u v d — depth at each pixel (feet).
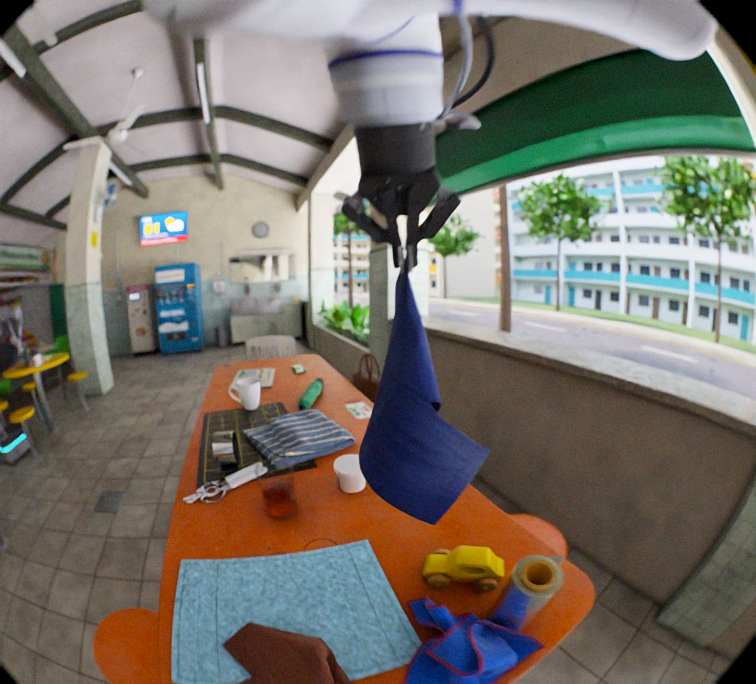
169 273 15.171
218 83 7.197
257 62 6.177
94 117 5.560
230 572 1.099
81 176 6.534
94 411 7.502
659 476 2.032
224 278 18.920
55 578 1.446
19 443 3.611
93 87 3.777
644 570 1.796
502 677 0.515
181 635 0.642
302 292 21.494
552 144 3.051
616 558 2.326
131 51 3.248
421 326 1.050
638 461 2.373
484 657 0.546
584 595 0.784
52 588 1.228
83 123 4.826
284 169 15.561
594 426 3.080
